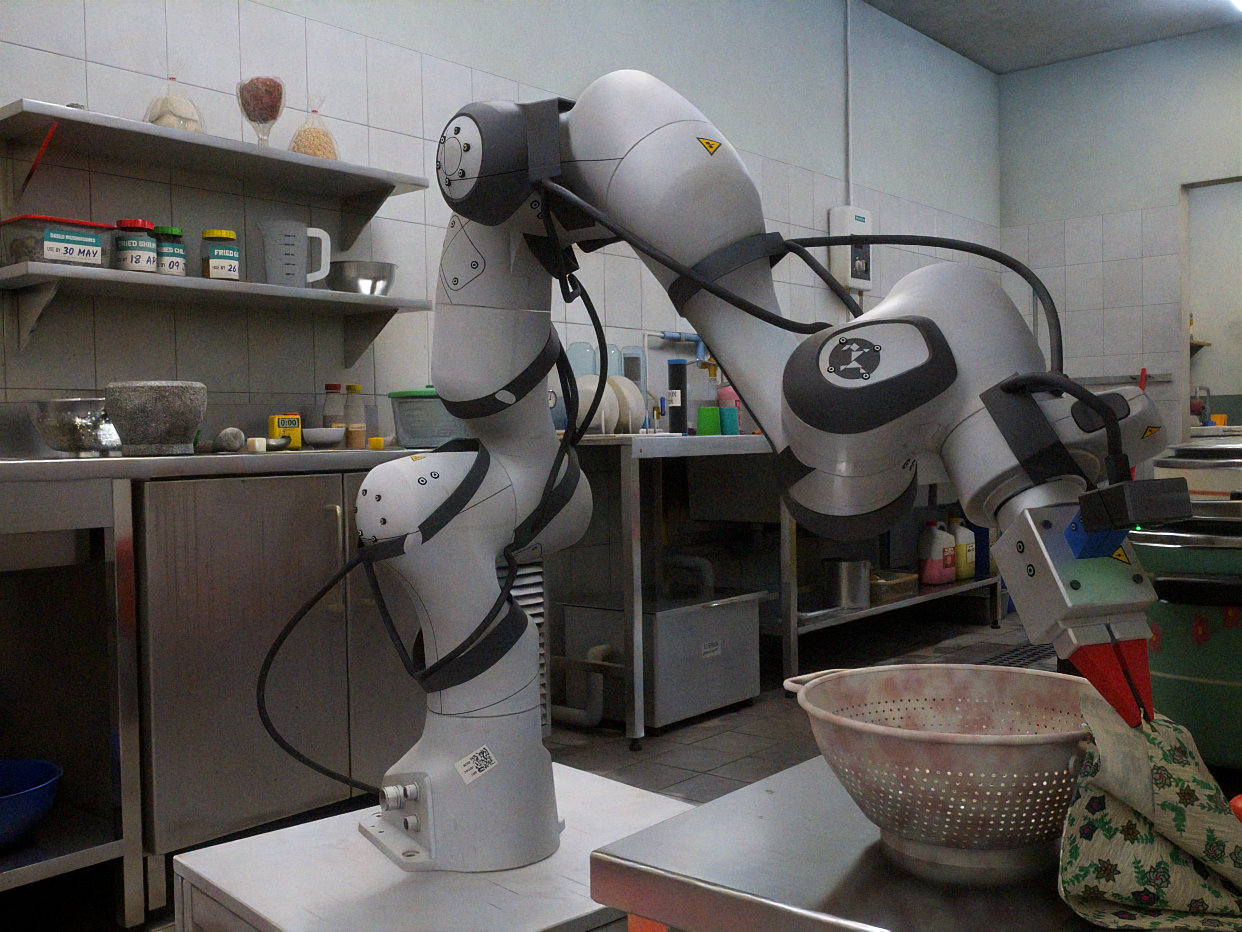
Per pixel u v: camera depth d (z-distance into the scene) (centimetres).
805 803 86.9
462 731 111.6
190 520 216.7
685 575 446.4
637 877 75.2
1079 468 73.3
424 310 317.5
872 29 556.5
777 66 494.1
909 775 70.9
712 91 459.0
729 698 369.9
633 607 328.0
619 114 92.5
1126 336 628.8
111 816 221.1
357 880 108.8
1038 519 71.8
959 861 73.9
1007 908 67.2
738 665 373.6
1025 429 73.1
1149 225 619.7
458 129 98.2
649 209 89.2
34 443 261.4
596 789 135.4
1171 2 558.7
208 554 219.4
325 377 322.4
